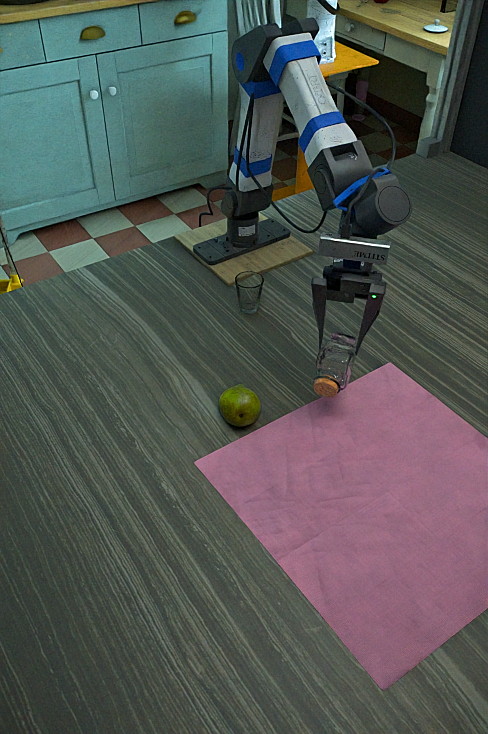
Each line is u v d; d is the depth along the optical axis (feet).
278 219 4.717
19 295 4.023
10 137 8.471
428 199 4.948
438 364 3.600
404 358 3.633
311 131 3.123
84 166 9.249
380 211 2.870
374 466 3.072
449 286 4.134
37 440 3.174
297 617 2.533
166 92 9.279
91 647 2.442
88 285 4.107
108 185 9.609
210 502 2.918
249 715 2.275
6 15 7.601
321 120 3.105
